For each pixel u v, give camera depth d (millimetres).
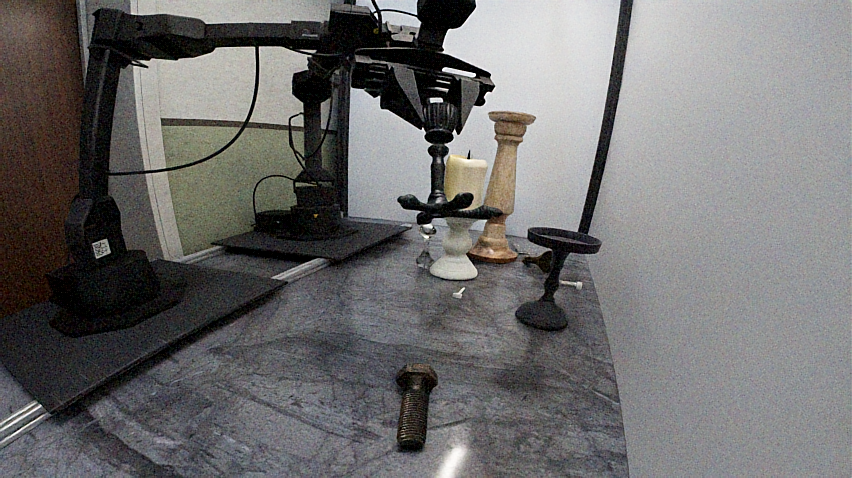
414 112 262
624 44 614
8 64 294
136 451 225
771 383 121
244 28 253
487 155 943
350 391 330
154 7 367
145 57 263
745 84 155
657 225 343
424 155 1001
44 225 489
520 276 685
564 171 897
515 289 614
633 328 361
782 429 105
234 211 825
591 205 902
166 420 263
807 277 109
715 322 188
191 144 619
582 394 346
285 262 683
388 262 710
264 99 755
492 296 575
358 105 959
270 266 656
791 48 103
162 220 618
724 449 141
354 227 874
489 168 964
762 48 128
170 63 472
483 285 620
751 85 148
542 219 1001
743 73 155
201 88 570
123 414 259
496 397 336
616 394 347
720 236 198
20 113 356
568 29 653
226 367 346
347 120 990
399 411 310
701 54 219
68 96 422
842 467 69
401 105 278
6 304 450
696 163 246
